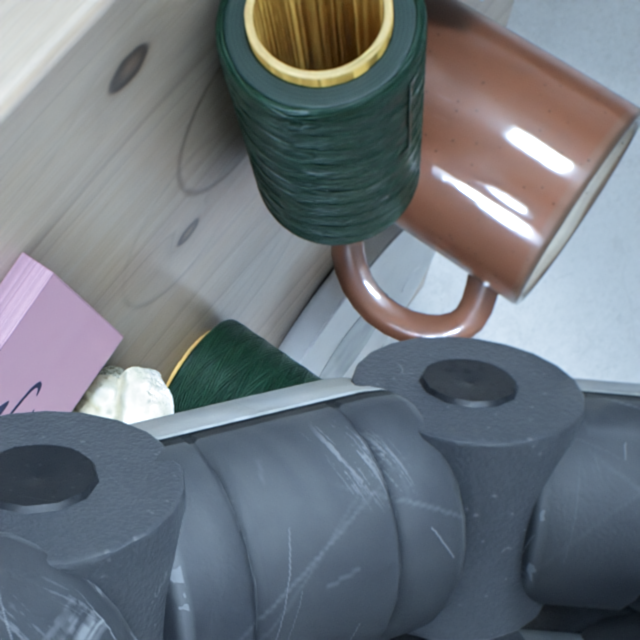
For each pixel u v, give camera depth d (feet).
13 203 0.930
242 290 1.614
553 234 1.312
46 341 1.069
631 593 0.357
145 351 1.433
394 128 1.021
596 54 3.086
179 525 0.312
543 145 1.293
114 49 0.903
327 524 0.324
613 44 3.090
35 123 0.878
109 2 0.853
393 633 0.356
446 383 0.360
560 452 0.345
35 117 0.872
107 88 0.935
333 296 1.945
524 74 1.313
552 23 3.118
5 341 0.997
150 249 1.237
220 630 0.318
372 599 0.336
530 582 0.363
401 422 0.342
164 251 1.275
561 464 0.346
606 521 0.344
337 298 1.941
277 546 0.320
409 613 0.347
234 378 1.530
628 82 3.059
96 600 0.289
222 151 1.230
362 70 0.946
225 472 0.324
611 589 0.357
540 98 1.301
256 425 0.338
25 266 0.995
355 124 0.973
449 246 1.417
